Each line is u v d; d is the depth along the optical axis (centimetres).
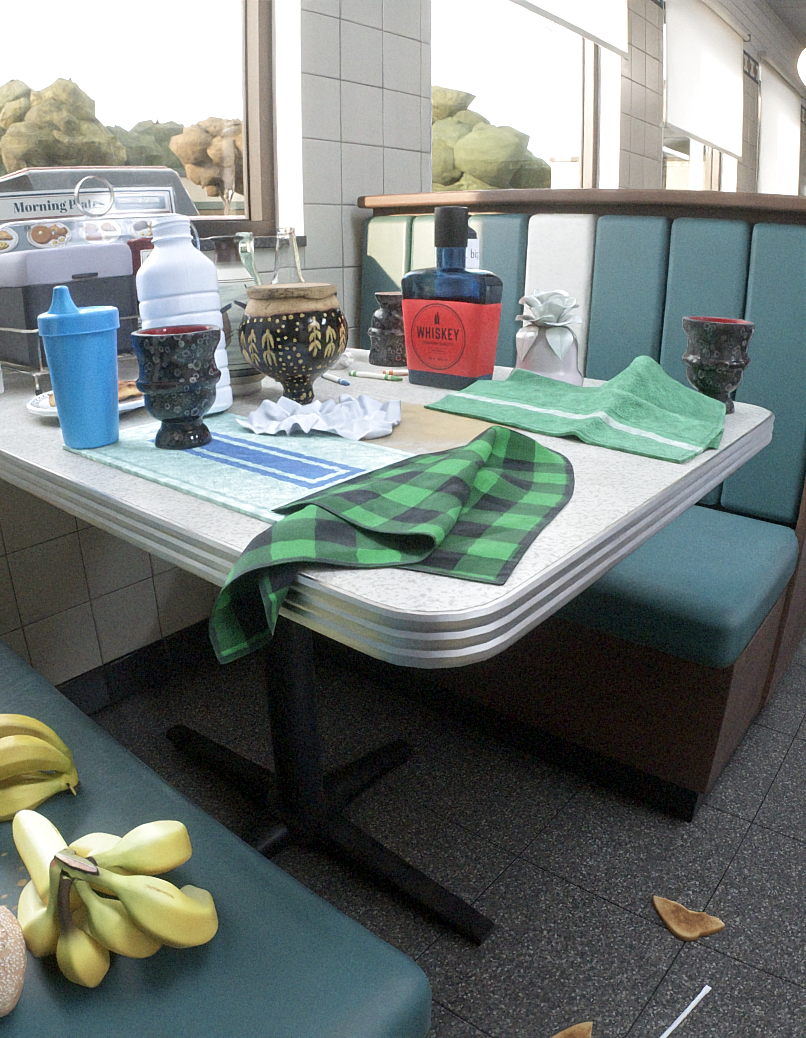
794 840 115.0
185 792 130.5
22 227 111.0
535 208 151.6
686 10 302.0
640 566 113.8
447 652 40.4
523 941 100.1
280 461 64.7
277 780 116.0
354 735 147.9
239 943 50.7
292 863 115.1
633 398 75.8
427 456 65.4
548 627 125.8
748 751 139.0
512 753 142.1
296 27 151.4
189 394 66.3
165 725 149.6
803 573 134.8
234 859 58.9
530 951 98.3
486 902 107.4
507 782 134.1
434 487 53.6
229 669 170.6
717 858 113.0
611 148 280.3
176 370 64.9
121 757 71.3
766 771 132.8
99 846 50.1
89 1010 43.8
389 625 40.3
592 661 121.8
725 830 119.0
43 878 46.9
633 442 70.3
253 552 45.2
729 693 107.1
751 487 131.5
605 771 130.5
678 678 112.0
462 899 108.1
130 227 125.6
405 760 139.2
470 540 48.6
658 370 81.0
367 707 157.1
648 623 107.4
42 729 65.1
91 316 64.4
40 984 45.3
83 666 148.8
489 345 93.5
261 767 128.9
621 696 119.8
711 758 111.6
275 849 113.4
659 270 133.6
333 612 42.8
